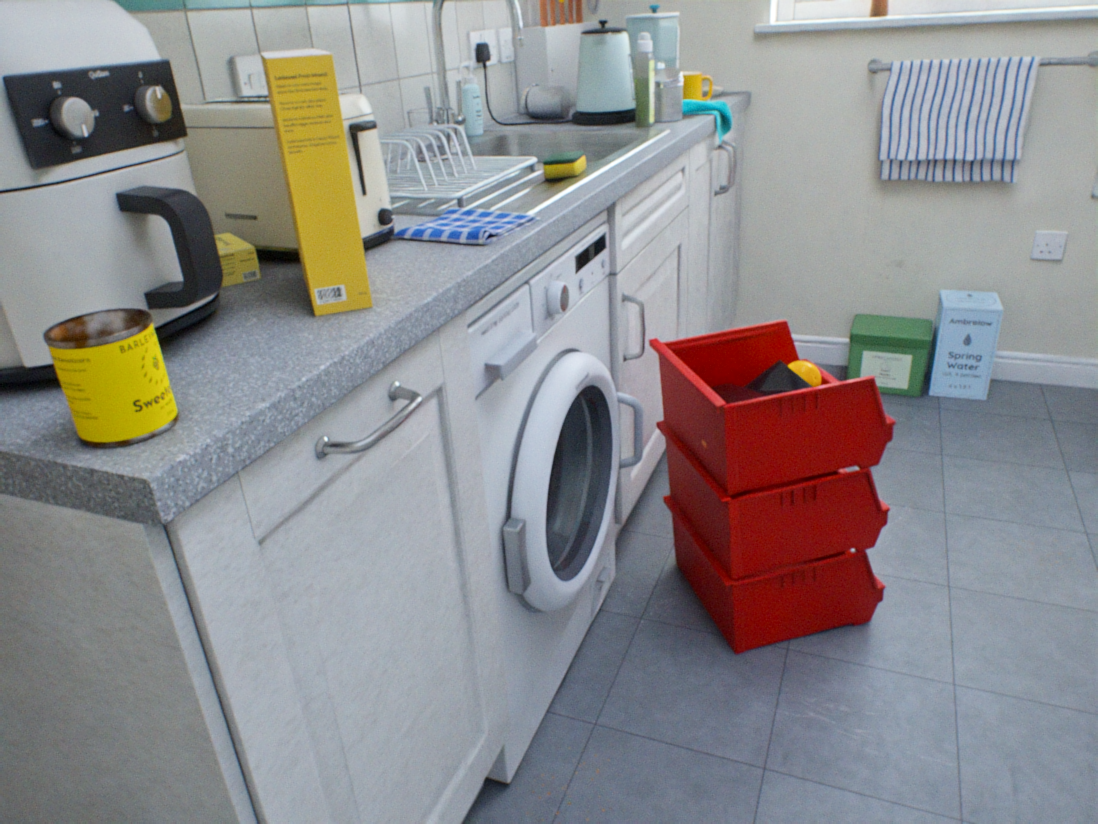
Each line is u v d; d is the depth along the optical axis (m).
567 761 1.440
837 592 1.652
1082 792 1.329
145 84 0.740
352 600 0.847
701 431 1.533
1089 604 1.725
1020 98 2.311
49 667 0.739
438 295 0.912
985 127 2.377
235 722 0.701
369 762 0.916
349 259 0.849
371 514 0.862
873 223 2.670
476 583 1.126
